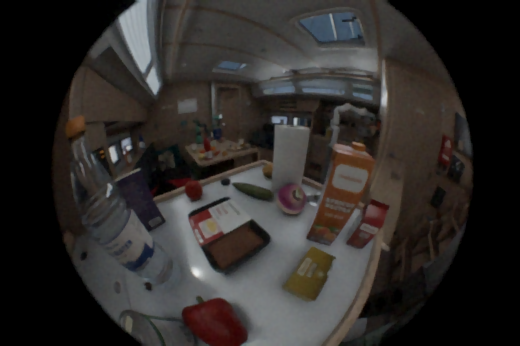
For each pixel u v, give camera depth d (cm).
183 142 210.8
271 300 12.9
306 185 47.2
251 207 36.0
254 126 322.6
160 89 129.9
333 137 148.5
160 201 33.4
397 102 47.2
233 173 53.7
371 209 17.8
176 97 164.6
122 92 35.8
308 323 7.5
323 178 177.3
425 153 35.8
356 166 14.5
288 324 8.1
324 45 62.8
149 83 66.1
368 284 9.8
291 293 13.7
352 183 15.6
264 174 51.3
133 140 132.4
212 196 39.9
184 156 222.2
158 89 112.1
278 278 17.1
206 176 231.5
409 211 54.9
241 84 243.9
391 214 73.8
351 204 16.8
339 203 17.9
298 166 36.0
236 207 30.0
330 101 191.6
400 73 30.0
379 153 77.9
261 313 10.5
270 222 30.8
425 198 38.2
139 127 134.1
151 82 70.2
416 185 48.2
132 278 8.0
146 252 8.9
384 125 66.3
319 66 112.7
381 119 86.2
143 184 19.9
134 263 6.3
